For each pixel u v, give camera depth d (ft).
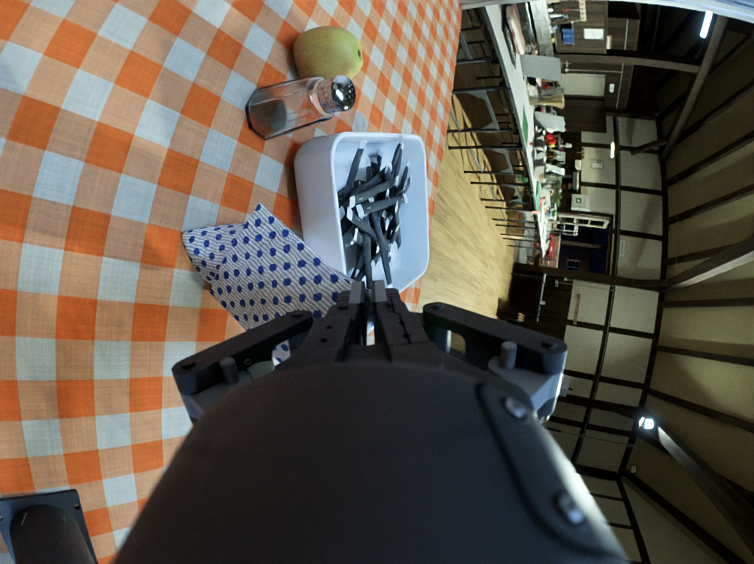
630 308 19.639
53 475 0.428
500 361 0.312
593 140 22.145
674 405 14.919
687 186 16.386
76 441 0.499
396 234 1.313
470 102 10.528
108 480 0.562
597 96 20.689
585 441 19.716
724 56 10.190
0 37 0.211
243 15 0.714
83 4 0.340
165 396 0.733
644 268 19.404
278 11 0.811
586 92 22.607
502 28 4.472
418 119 1.755
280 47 0.866
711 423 11.313
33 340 0.423
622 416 18.696
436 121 1.973
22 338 0.400
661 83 17.961
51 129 0.394
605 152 21.586
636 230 19.960
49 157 0.408
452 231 10.316
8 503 0.294
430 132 1.916
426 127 1.858
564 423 20.759
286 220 1.054
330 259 1.032
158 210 0.669
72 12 0.328
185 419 0.790
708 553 7.467
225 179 0.824
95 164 0.506
